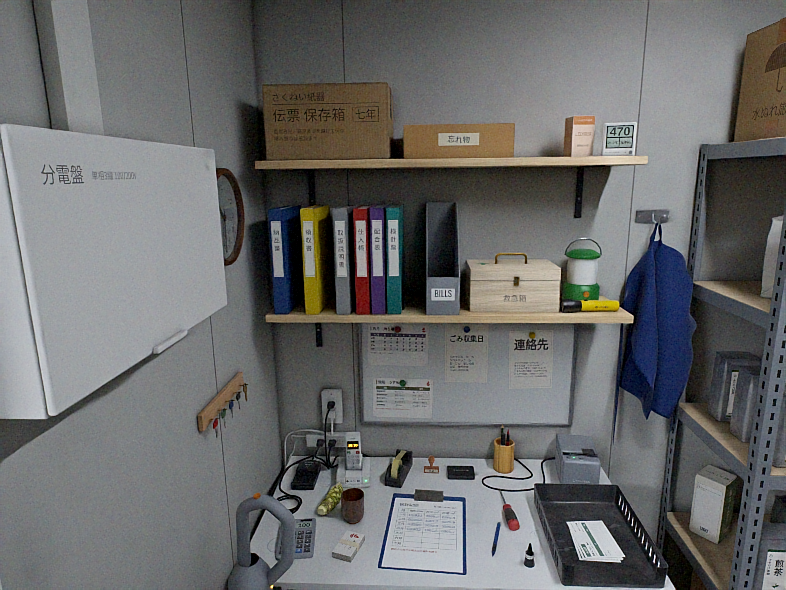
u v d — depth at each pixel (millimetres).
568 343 1751
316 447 1894
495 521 1521
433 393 1813
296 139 1416
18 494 672
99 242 658
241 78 1492
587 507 1574
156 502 1018
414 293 1751
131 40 932
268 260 1749
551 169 1642
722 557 1638
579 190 1646
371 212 1449
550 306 1512
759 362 1583
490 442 1856
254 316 1604
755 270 1681
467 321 1493
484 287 1510
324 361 1819
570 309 1500
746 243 1663
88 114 766
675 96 1579
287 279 1519
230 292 1406
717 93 1571
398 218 1449
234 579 1095
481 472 1773
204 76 1241
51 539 731
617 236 1678
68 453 766
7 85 655
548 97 1596
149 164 778
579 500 1596
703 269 1688
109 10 867
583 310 1508
